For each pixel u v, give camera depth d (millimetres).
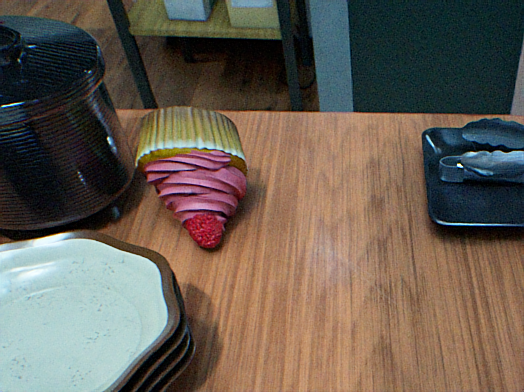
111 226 365
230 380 296
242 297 334
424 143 421
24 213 323
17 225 328
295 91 1652
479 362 316
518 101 2045
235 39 2193
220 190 346
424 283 353
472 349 322
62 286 285
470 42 1582
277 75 2036
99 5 2297
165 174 332
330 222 383
